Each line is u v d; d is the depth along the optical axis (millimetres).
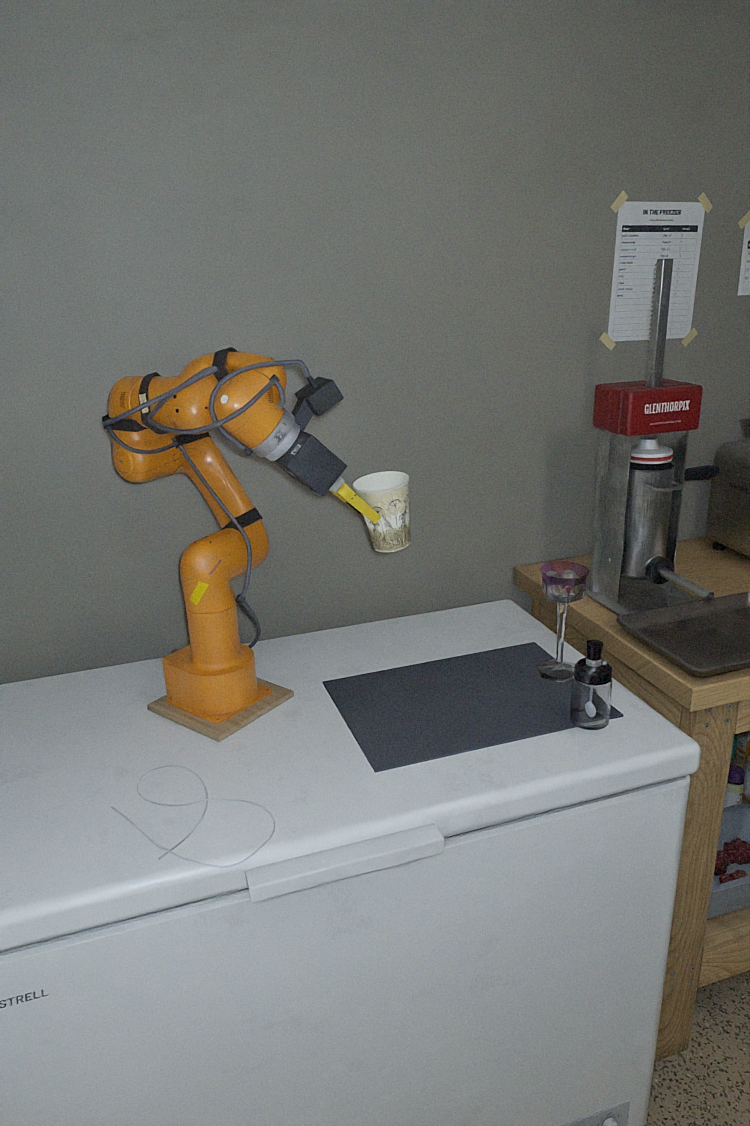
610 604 1634
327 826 1074
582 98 1576
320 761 1215
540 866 1205
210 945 1057
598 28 1542
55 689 1448
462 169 1547
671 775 1223
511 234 1619
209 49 1350
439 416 1698
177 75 1348
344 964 1143
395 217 1536
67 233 1371
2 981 975
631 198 1676
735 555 1890
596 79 1573
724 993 1829
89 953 1002
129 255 1412
